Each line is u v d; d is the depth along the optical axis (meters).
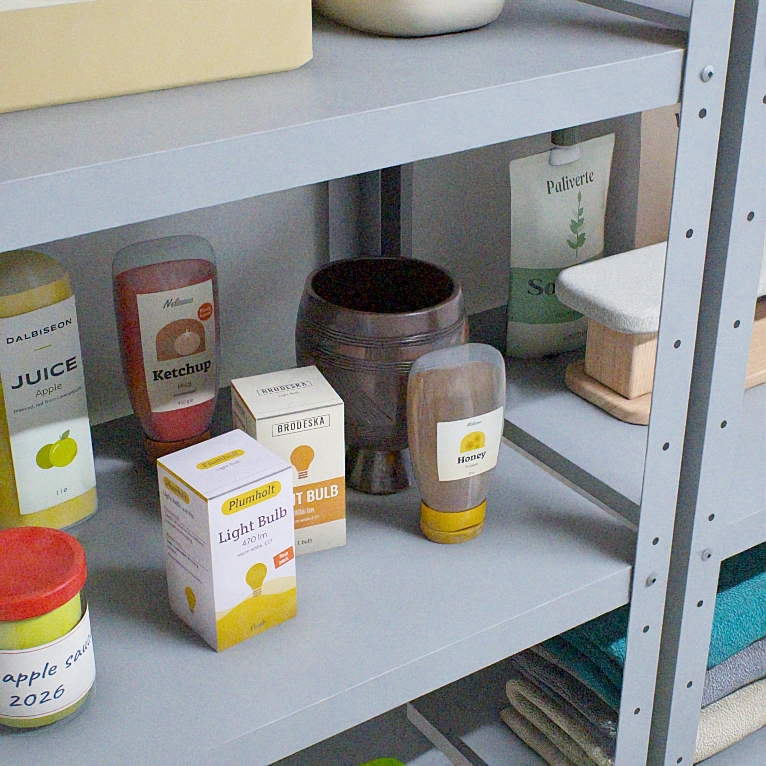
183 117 0.685
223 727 0.825
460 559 0.976
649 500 0.946
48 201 0.618
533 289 1.219
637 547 0.960
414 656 0.882
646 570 0.976
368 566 0.969
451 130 0.729
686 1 0.908
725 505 0.999
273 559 0.884
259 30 0.737
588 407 1.171
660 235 1.298
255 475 0.854
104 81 0.706
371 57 0.785
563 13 0.879
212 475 0.854
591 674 1.251
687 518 0.990
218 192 0.665
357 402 0.980
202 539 0.853
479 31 0.838
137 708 0.839
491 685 1.436
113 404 1.175
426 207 1.281
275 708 0.839
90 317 1.130
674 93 0.811
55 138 0.656
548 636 0.947
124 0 0.694
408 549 0.987
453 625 0.910
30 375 0.940
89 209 0.631
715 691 1.289
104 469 1.084
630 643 1.000
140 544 0.993
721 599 1.279
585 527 1.012
